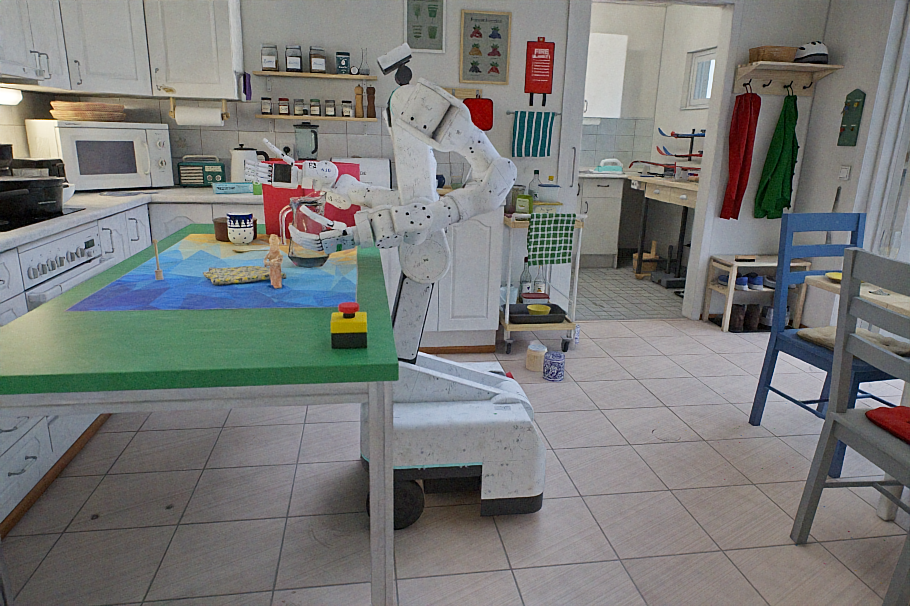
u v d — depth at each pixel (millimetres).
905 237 3690
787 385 3202
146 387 1048
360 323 1166
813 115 4018
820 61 3810
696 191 4573
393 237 1597
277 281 1592
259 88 3473
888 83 3507
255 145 3545
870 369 2212
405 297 1926
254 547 1847
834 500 2177
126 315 1342
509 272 3373
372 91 3481
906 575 1529
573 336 3620
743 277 3979
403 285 1915
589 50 5551
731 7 3792
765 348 3770
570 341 3630
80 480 2168
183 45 3057
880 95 3520
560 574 1769
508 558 1831
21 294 1869
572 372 3296
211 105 3451
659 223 6110
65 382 1024
